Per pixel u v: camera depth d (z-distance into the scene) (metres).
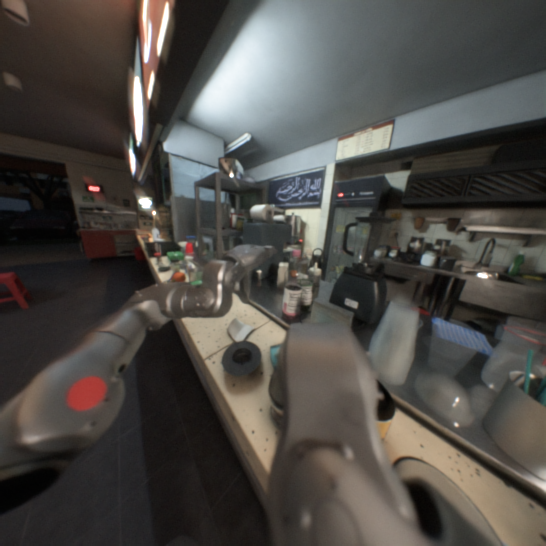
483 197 1.281
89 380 0.124
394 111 1.450
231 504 0.636
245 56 1.035
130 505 0.608
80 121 2.392
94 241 3.706
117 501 0.614
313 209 2.347
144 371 1.186
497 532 0.190
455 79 1.083
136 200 4.126
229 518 0.602
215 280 0.239
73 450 0.100
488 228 1.488
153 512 0.598
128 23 1.117
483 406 0.330
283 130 1.884
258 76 1.183
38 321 1.617
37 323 1.587
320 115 1.582
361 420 0.062
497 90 1.084
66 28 1.136
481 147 1.356
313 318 0.493
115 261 3.941
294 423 0.069
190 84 0.938
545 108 0.962
